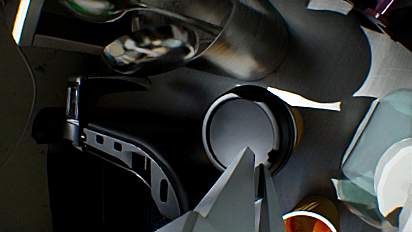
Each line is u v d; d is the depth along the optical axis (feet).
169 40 0.341
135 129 0.667
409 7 0.494
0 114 1.042
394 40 0.607
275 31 0.670
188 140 0.664
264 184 0.399
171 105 1.076
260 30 0.589
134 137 0.588
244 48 0.584
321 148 0.751
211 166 0.623
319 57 0.745
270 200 0.360
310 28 0.754
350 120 0.699
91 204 1.254
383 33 0.625
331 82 0.728
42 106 1.251
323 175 0.747
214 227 0.191
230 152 0.538
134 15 0.616
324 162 0.745
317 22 0.740
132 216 1.167
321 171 0.750
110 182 1.260
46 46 0.604
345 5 0.684
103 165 1.281
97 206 1.289
